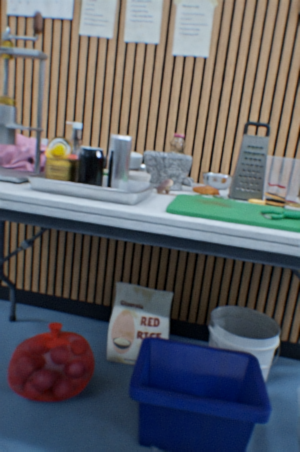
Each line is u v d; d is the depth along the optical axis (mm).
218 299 1707
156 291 1490
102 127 1638
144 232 878
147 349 1228
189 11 1481
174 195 1121
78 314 1840
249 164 1167
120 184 944
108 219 838
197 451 1088
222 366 1270
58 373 1296
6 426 1125
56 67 1623
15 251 1308
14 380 1219
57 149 931
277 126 1517
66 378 1247
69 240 1773
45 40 1609
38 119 1050
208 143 1568
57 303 1849
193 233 809
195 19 1483
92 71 1598
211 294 1696
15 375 1222
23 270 1855
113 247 1738
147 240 881
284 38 1450
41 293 1855
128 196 866
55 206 852
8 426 1126
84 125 1651
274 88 1491
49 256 1822
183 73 1543
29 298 1873
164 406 1020
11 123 1014
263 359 1357
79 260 1783
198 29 1488
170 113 1573
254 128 1523
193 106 1550
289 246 778
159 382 1299
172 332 1766
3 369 1380
